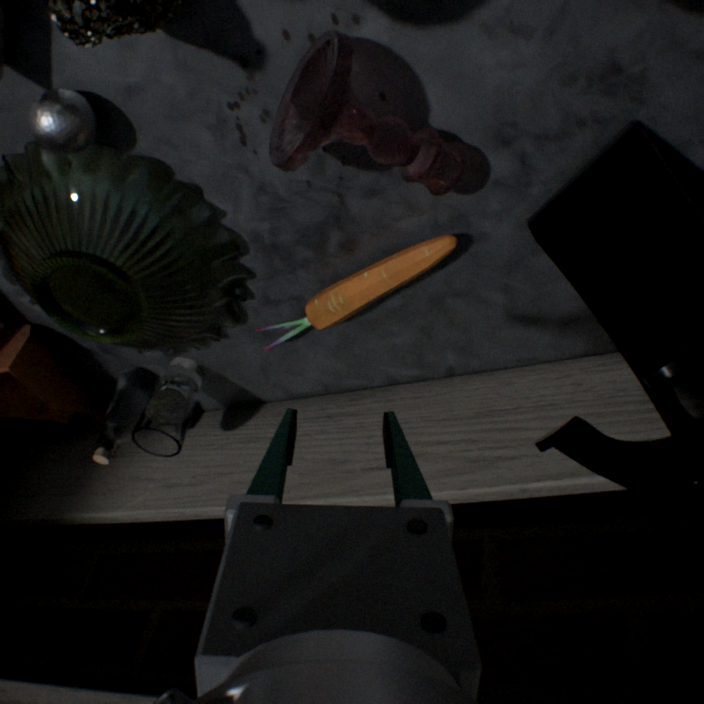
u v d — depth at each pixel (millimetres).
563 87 359
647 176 353
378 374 579
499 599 494
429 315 514
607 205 374
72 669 605
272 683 113
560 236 401
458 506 565
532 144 389
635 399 473
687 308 348
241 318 550
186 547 657
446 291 492
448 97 375
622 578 466
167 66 386
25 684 357
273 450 254
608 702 415
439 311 509
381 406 572
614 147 365
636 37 332
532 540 516
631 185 361
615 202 370
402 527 189
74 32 283
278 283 513
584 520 509
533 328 507
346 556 175
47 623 657
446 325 519
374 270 458
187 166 441
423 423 539
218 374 615
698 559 452
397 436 270
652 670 417
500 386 534
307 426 591
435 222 445
